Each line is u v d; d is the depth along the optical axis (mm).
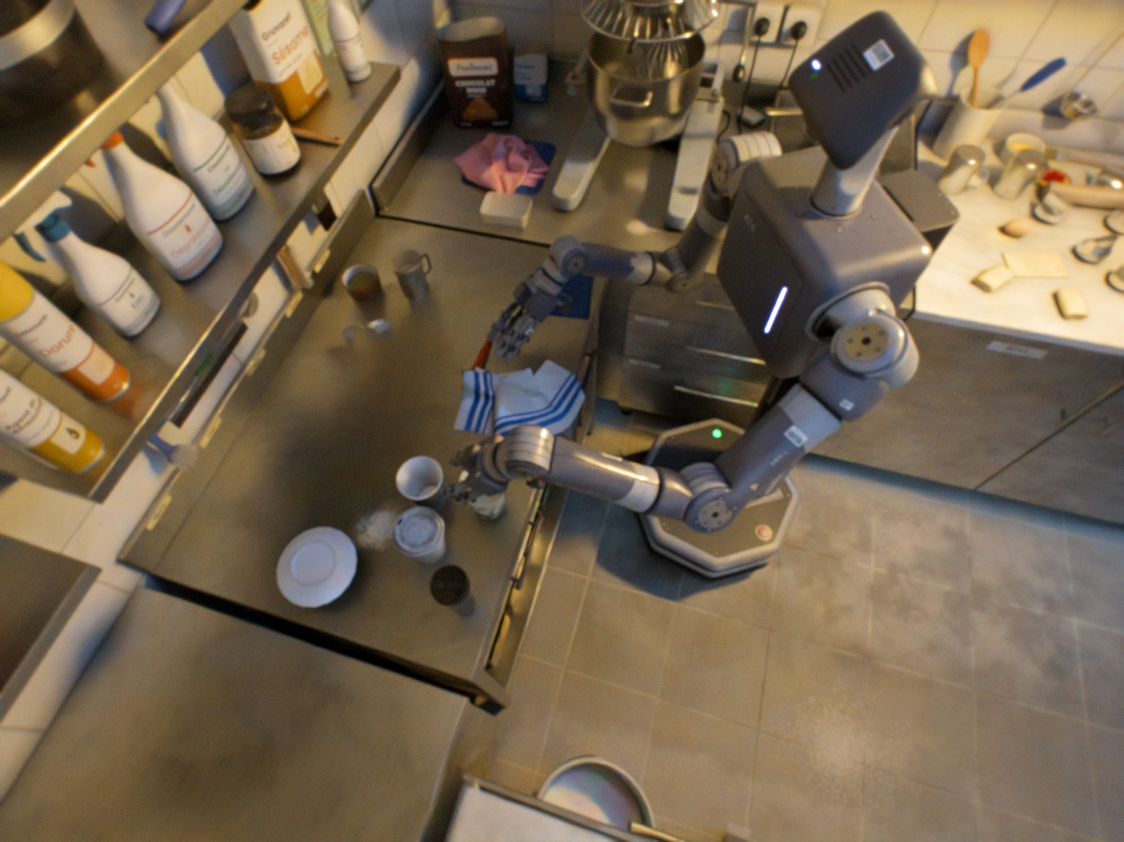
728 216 1152
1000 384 1550
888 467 2022
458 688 1729
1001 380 1538
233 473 1282
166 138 1008
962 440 1787
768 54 1678
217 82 1079
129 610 1147
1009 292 1401
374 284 1478
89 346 773
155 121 981
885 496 2108
